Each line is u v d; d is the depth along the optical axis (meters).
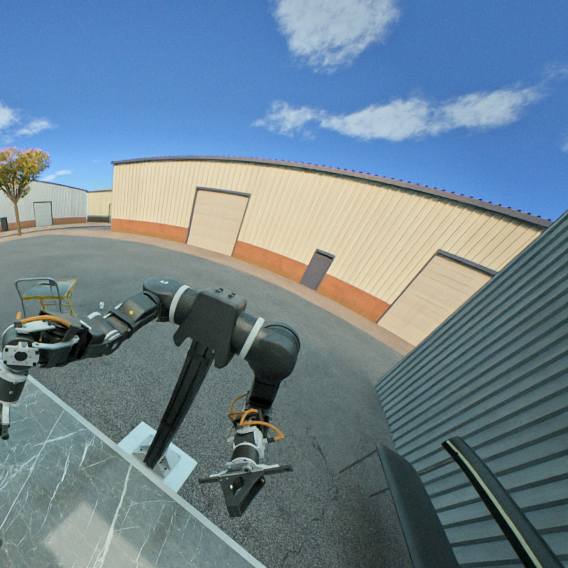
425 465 0.990
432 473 0.907
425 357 1.337
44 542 0.467
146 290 0.455
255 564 0.403
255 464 0.310
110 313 0.458
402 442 1.358
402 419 1.483
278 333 0.318
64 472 0.580
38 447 0.629
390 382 1.907
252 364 0.384
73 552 0.454
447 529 0.629
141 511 0.511
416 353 1.509
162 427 0.755
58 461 0.601
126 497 0.535
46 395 0.760
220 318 0.367
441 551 0.442
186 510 0.506
